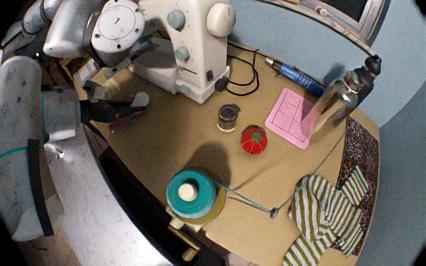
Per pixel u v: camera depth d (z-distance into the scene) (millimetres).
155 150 326
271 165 312
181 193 161
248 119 371
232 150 330
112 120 249
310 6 349
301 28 391
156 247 339
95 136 1176
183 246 639
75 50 121
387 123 342
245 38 574
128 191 725
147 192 835
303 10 317
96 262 247
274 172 304
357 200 242
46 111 111
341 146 332
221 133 350
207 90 364
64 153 461
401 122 243
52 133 130
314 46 413
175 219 219
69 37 96
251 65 472
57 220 63
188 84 363
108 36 134
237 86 429
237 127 359
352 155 313
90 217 343
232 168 309
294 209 244
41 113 101
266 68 481
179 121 366
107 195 399
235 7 465
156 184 287
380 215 202
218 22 205
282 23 421
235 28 556
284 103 397
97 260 254
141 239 339
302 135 346
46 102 111
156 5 200
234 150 330
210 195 174
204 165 312
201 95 354
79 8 83
